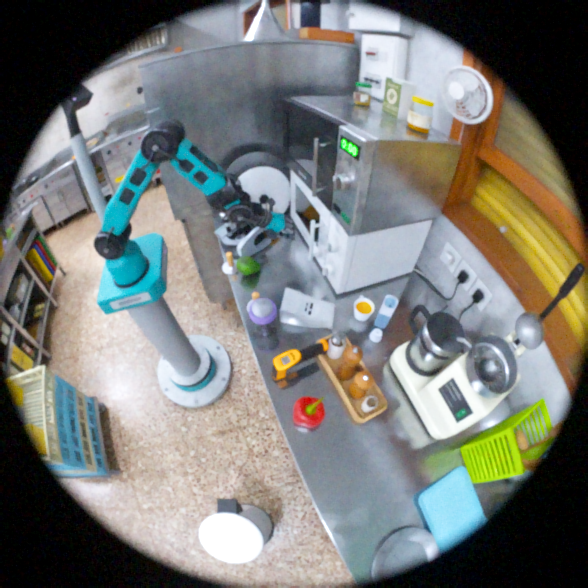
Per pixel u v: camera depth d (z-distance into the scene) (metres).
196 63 0.663
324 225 0.845
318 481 0.569
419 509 0.486
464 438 0.601
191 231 1.264
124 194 0.609
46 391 0.872
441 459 0.573
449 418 0.535
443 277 0.941
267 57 0.736
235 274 0.988
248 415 1.433
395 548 0.411
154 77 0.637
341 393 0.697
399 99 0.575
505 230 0.710
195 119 0.855
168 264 2.151
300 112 0.682
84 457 0.869
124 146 2.361
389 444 0.622
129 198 0.622
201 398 1.439
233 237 1.114
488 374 0.471
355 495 0.538
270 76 0.811
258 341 0.824
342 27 0.784
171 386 1.472
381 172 0.560
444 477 0.526
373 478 0.565
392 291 0.940
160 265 0.894
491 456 0.442
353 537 0.456
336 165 0.626
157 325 1.033
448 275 0.911
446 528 0.413
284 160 0.945
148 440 1.285
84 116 2.182
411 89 0.544
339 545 0.443
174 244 2.304
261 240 1.045
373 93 0.827
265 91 0.861
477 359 0.516
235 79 0.778
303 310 0.841
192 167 0.593
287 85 0.865
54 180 2.105
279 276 0.981
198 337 1.686
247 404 1.474
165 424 1.362
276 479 1.202
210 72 0.717
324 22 0.860
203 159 0.606
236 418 1.419
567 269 0.485
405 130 0.557
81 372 1.506
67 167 2.109
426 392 0.608
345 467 0.590
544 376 0.511
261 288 0.948
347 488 0.552
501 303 0.680
